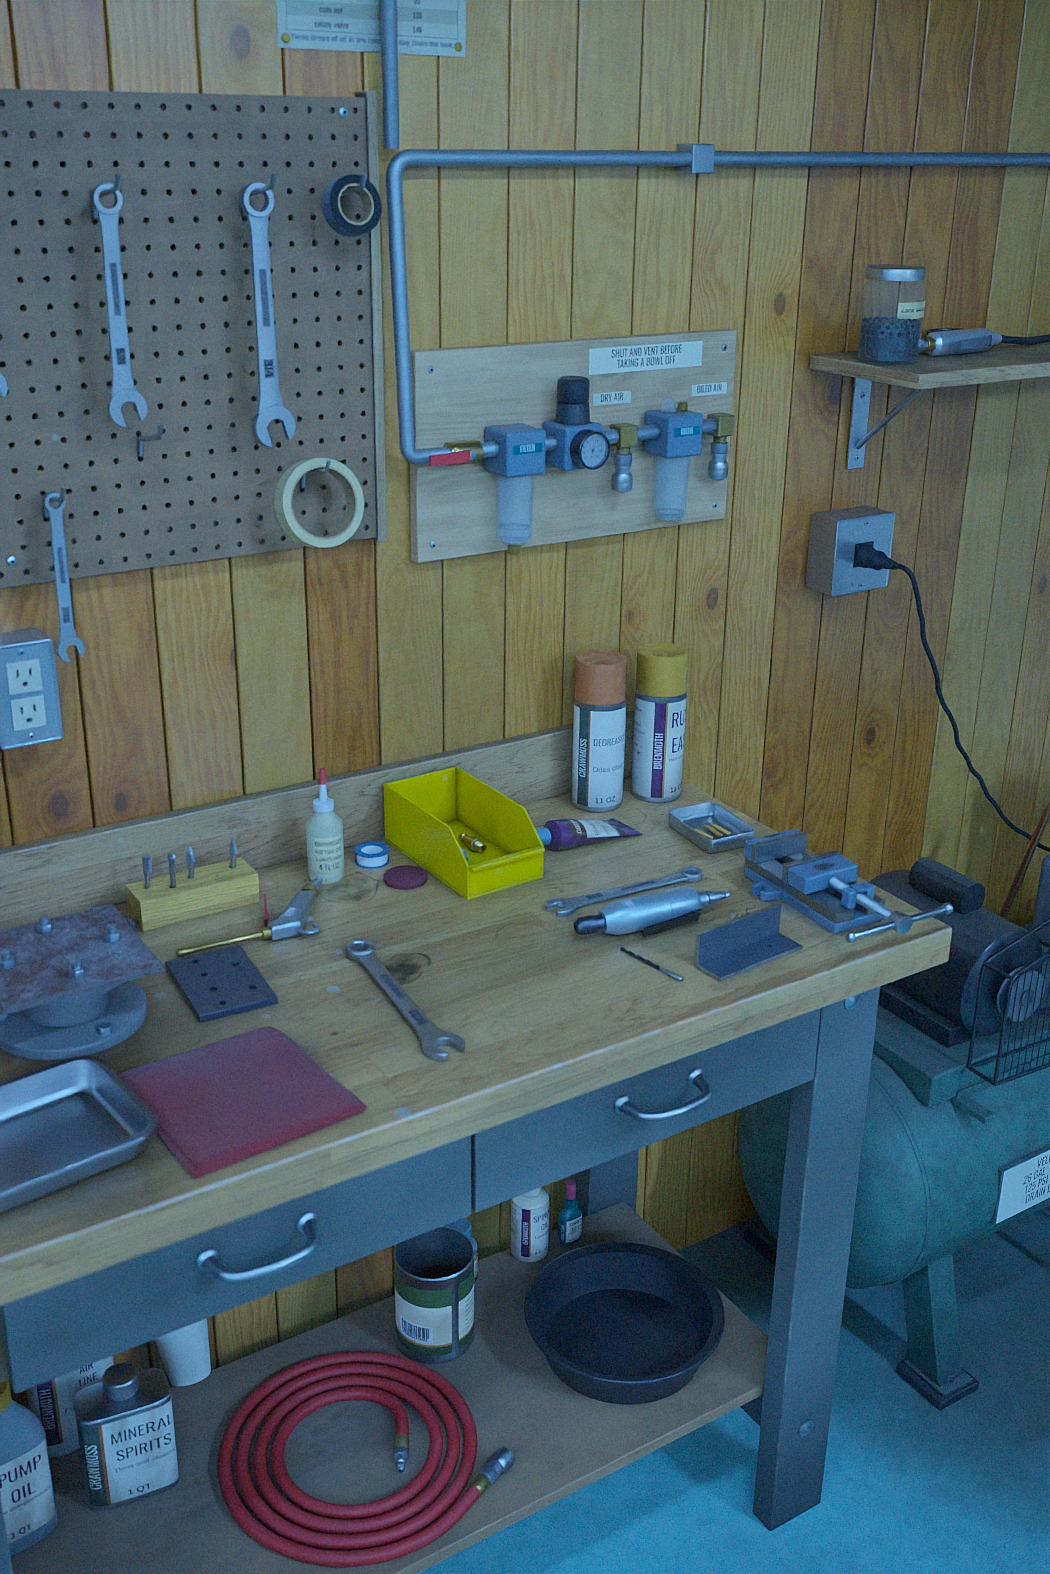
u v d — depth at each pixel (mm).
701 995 1577
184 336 1565
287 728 1812
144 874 1694
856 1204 2114
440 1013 1538
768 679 2210
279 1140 1334
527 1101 1450
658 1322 2068
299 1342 2030
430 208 1691
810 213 1975
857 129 1970
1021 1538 2027
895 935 1700
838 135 1957
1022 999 2066
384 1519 1757
